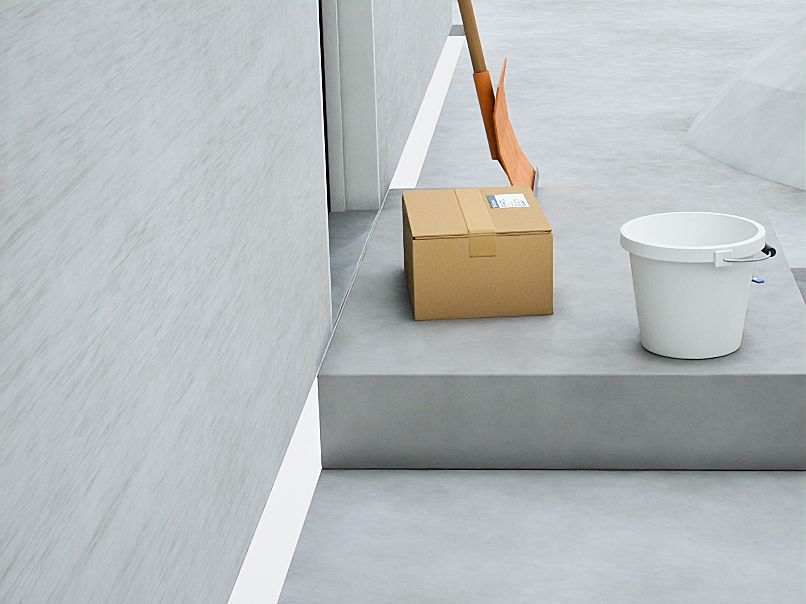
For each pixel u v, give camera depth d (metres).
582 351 3.084
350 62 3.947
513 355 3.076
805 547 2.717
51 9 1.477
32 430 1.419
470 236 3.235
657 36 7.310
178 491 1.948
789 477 2.972
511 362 3.042
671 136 5.499
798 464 2.991
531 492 2.947
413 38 4.956
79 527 1.554
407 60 4.767
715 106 5.396
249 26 2.397
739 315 3.027
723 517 2.830
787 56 5.277
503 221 3.304
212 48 2.147
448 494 2.950
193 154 2.035
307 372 2.914
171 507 1.913
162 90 1.880
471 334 3.191
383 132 4.136
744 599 2.561
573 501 2.907
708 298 2.978
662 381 2.970
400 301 3.392
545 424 3.009
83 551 1.566
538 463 3.030
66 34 1.521
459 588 2.623
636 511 2.862
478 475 3.022
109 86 1.663
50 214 1.471
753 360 3.013
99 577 1.619
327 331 3.158
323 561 2.723
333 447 3.053
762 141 5.041
